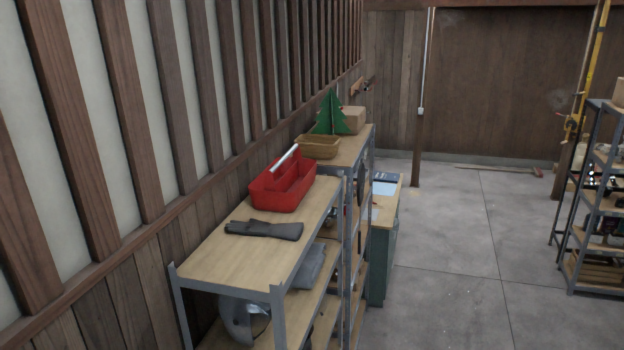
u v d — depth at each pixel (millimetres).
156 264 1373
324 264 2157
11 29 857
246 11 1844
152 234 1326
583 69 4958
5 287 898
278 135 2386
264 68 2148
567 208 5457
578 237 3803
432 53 6458
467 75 6446
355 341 3264
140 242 1272
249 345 1647
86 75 1061
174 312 1509
